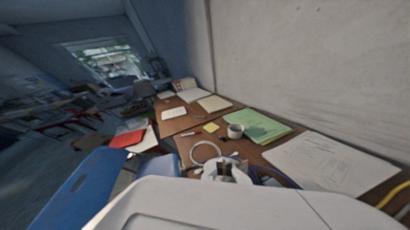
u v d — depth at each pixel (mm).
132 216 68
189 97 994
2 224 892
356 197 248
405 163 303
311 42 330
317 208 62
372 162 292
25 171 1425
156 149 858
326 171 293
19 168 1505
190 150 456
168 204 73
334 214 58
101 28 4476
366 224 53
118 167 567
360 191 247
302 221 56
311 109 434
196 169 382
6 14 3088
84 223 349
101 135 1251
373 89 280
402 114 264
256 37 464
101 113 2981
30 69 4192
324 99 380
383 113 288
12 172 1456
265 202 68
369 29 241
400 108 262
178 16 936
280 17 360
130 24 4727
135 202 76
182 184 91
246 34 495
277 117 550
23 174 1381
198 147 471
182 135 546
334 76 328
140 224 63
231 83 809
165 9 1081
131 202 76
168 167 684
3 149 2129
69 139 1986
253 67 562
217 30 635
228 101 823
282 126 462
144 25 2514
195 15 683
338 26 273
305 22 318
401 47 223
